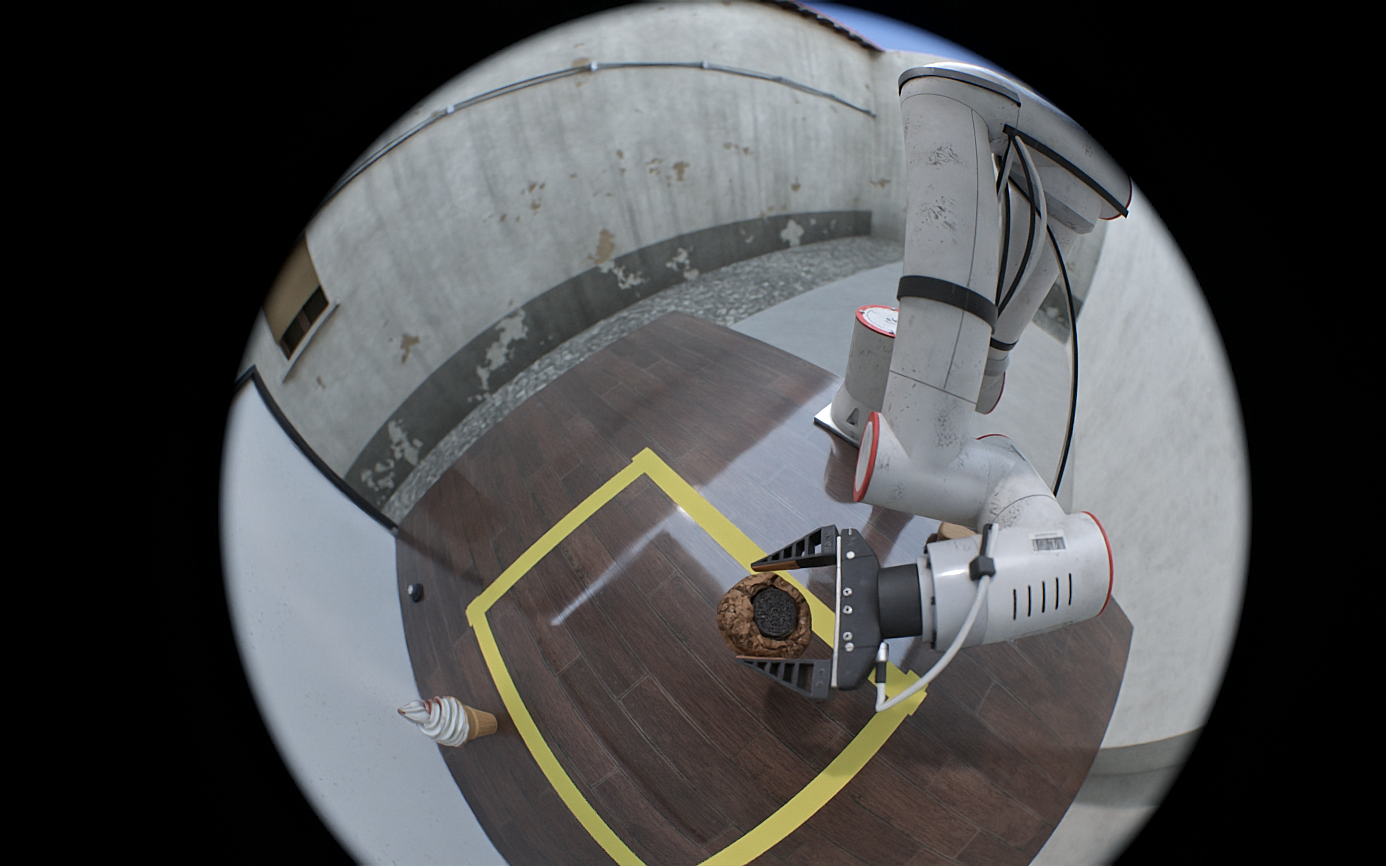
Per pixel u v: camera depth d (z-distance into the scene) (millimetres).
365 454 1449
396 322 1170
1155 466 454
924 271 147
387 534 529
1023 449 1502
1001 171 80
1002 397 1762
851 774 292
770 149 2199
